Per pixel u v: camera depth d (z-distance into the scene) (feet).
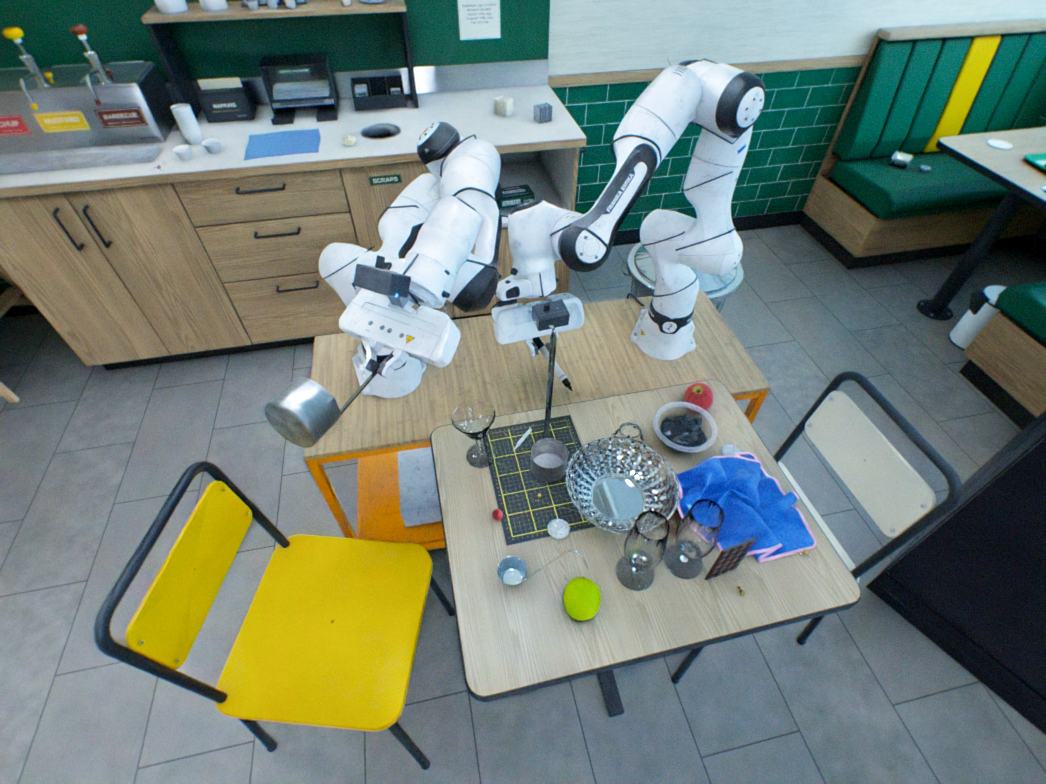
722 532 3.479
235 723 4.920
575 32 7.580
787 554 3.423
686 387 4.436
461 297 3.109
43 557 6.000
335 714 3.646
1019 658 4.747
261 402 7.588
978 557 4.633
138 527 6.257
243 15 6.120
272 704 3.685
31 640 5.401
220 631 5.470
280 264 7.071
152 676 5.183
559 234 3.361
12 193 5.740
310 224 6.761
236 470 6.805
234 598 5.700
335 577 4.314
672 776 4.667
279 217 6.612
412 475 5.788
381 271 2.428
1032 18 8.861
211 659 5.289
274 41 6.867
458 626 3.127
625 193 3.222
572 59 7.827
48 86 5.854
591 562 3.396
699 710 5.011
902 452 7.053
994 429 7.326
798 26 8.164
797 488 4.887
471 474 3.842
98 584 5.795
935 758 4.766
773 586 3.297
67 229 6.188
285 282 7.278
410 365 4.552
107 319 7.117
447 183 3.440
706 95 3.344
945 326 8.797
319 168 6.225
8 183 5.747
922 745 4.832
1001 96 9.337
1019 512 4.197
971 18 8.643
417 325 2.677
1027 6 8.696
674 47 8.005
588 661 3.000
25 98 5.872
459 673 5.215
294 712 3.651
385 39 7.105
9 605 5.637
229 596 5.714
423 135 3.816
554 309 3.481
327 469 6.822
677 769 4.701
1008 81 9.194
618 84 8.197
